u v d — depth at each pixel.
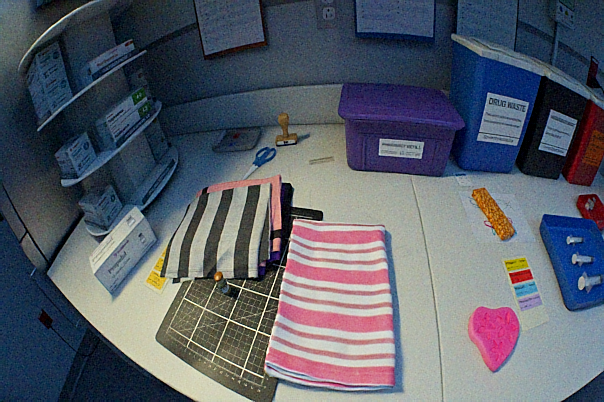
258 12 0.547
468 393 0.190
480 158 0.432
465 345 0.232
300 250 0.365
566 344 0.150
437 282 0.306
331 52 0.594
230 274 0.365
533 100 0.307
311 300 0.313
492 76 0.323
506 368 0.187
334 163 0.547
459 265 0.315
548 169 0.372
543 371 0.152
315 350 0.265
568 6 0.204
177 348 0.288
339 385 0.231
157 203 0.547
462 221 0.371
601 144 0.227
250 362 0.272
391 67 0.574
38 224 0.406
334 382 0.231
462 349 0.230
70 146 0.340
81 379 0.923
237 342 0.293
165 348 0.291
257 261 0.360
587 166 0.289
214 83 0.718
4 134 0.256
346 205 0.448
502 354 0.195
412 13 0.459
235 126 0.762
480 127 0.391
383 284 0.305
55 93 0.279
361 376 0.228
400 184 0.466
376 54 0.566
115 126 0.403
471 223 0.363
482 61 0.317
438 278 0.310
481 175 0.444
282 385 0.251
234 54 0.649
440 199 0.418
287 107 0.687
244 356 0.279
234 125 0.761
